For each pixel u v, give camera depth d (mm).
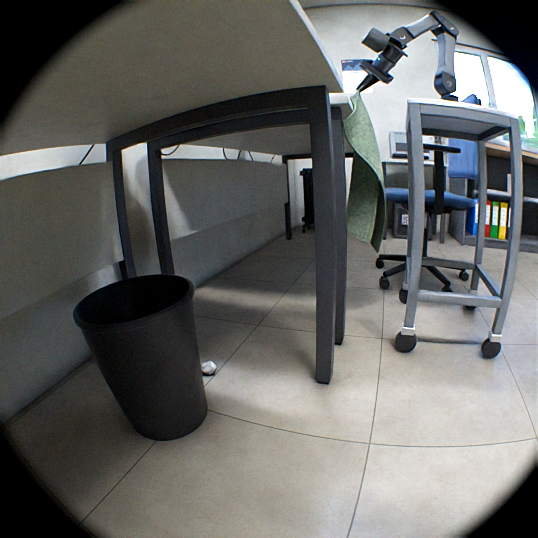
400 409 597
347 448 513
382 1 1757
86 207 665
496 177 2142
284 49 311
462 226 2026
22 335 575
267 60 350
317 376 720
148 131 650
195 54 295
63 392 648
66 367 735
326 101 493
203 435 566
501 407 503
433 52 1892
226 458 505
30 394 573
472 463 388
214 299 1315
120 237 808
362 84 727
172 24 199
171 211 1036
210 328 1054
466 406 549
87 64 222
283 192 2204
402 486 392
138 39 211
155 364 468
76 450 456
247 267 1756
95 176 676
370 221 863
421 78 2080
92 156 779
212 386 738
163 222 994
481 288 1212
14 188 425
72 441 479
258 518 365
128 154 941
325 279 625
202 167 1190
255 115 738
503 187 2142
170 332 479
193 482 438
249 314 1152
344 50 2232
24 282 489
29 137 385
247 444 544
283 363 830
